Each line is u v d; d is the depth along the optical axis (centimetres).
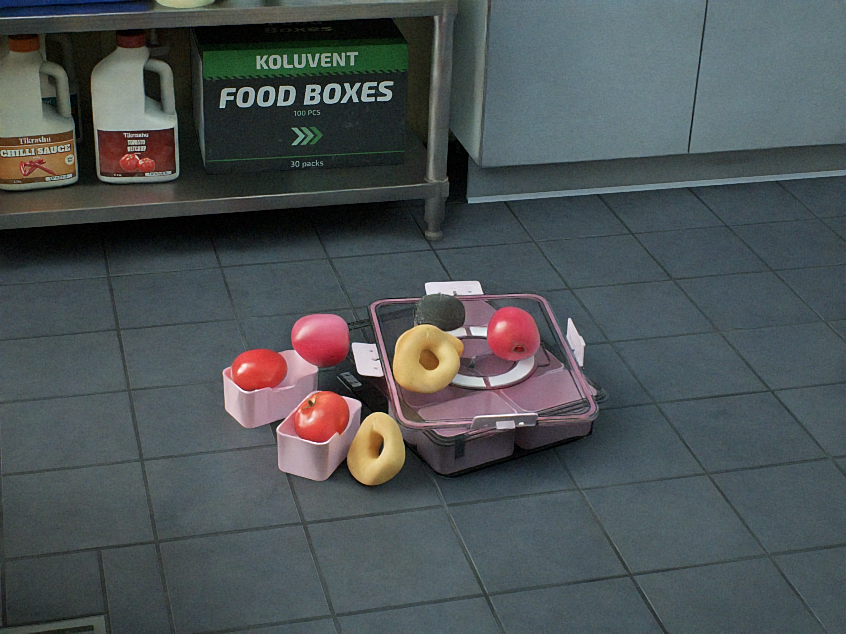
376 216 299.1
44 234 287.0
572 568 202.5
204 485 216.3
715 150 307.7
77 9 255.2
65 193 274.3
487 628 191.1
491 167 303.9
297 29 285.5
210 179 282.1
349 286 272.3
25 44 264.9
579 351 232.8
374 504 213.7
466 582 199.0
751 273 282.7
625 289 275.0
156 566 199.7
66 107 274.0
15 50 265.4
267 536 206.3
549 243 291.0
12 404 233.5
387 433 214.4
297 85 279.2
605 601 196.6
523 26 284.5
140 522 208.1
